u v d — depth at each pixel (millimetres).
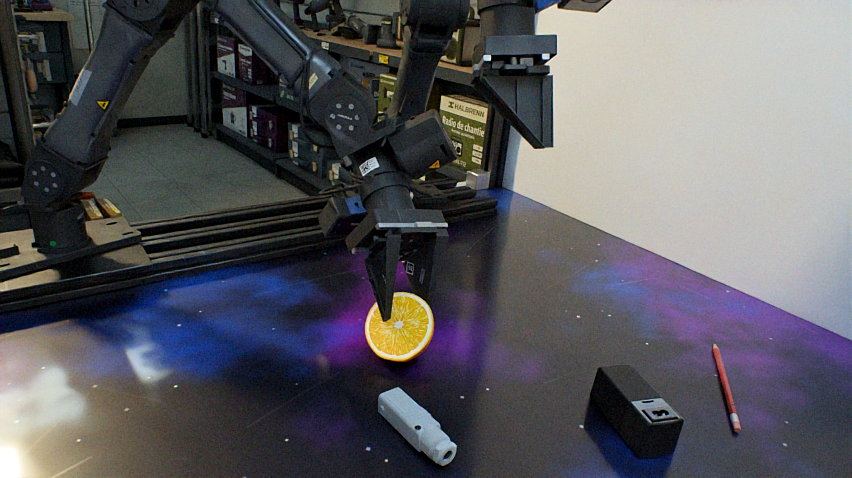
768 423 611
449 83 2866
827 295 807
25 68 2019
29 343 632
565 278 899
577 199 1143
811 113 786
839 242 784
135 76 680
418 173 687
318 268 860
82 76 653
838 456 571
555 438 565
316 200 1041
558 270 924
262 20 623
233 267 840
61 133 676
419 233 649
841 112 757
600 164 1085
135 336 662
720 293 895
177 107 4686
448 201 1078
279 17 629
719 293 894
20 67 1752
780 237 846
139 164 3673
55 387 570
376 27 2854
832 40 751
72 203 767
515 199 1236
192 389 586
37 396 556
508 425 577
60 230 730
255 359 642
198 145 4189
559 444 557
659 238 1010
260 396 586
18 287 670
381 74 2601
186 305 734
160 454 503
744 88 852
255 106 3831
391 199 665
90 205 2200
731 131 879
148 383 589
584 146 1108
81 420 532
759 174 856
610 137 1057
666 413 549
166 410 555
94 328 670
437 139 665
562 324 768
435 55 845
